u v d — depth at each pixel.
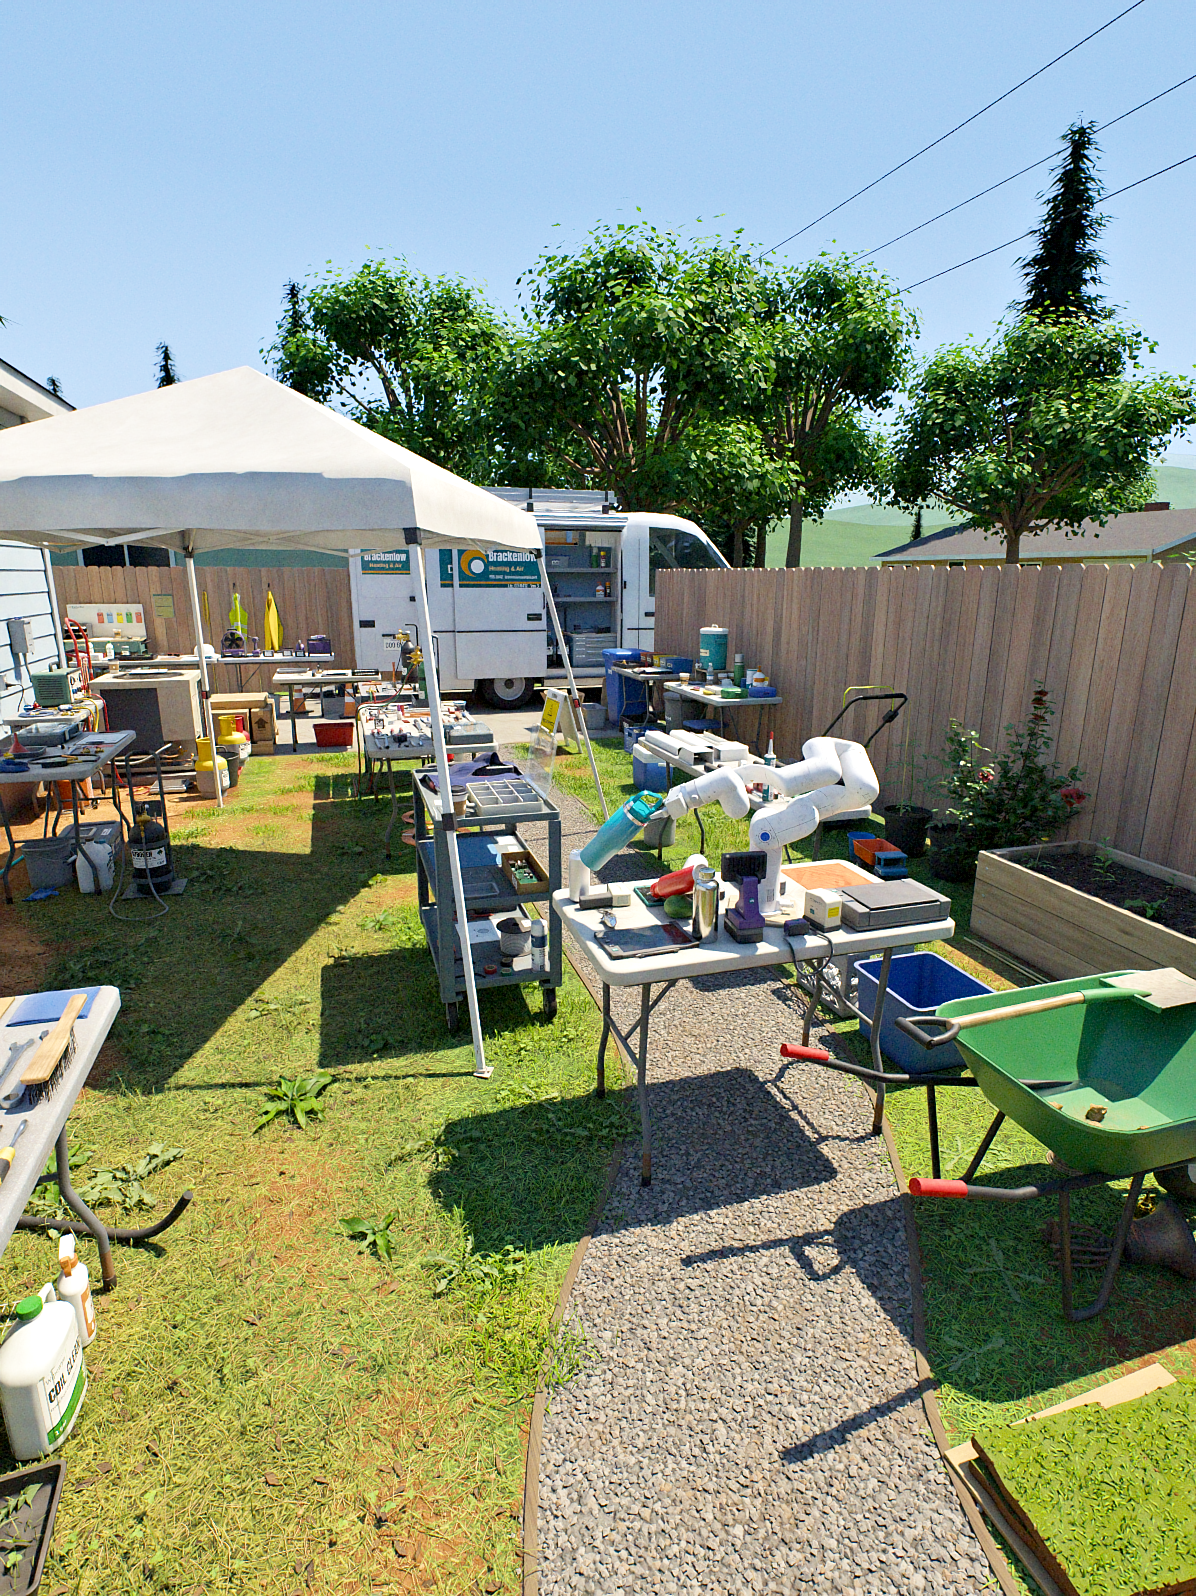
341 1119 2.722
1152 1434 1.690
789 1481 1.646
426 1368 1.871
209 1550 1.521
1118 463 20.741
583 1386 1.836
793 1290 2.084
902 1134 2.667
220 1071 2.980
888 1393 1.825
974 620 5.023
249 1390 1.819
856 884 2.751
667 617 9.583
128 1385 1.827
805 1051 2.158
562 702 8.080
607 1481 1.644
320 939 4.047
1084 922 3.541
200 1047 3.129
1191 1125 1.837
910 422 24.164
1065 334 21.863
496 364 15.408
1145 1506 1.533
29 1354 1.646
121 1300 2.037
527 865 3.493
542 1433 1.733
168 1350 1.910
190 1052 3.095
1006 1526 1.553
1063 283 42.974
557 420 16.832
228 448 3.198
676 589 9.280
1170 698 3.878
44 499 3.048
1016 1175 2.486
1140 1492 1.557
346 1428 1.736
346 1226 2.239
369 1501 1.589
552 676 10.914
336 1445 1.705
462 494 3.440
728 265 16.522
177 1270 2.128
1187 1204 2.374
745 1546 1.535
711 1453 1.695
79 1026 1.865
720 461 17.492
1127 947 3.352
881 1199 2.393
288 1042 3.167
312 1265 2.147
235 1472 1.633
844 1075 2.985
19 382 5.909
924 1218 2.318
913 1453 1.700
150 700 6.896
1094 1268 2.155
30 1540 1.517
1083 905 3.539
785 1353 1.917
